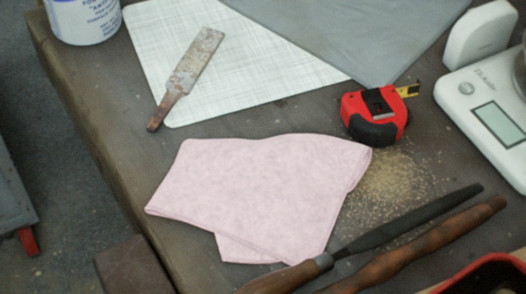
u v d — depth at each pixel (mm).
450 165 734
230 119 768
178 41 836
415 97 790
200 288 648
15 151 1836
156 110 763
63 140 1860
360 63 816
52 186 1772
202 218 679
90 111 778
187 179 698
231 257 660
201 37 831
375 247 675
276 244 668
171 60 817
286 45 834
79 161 1819
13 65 2021
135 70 811
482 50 801
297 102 784
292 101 785
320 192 700
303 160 707
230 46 832
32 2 2182
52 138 1863
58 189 1766
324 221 685
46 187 1770
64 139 1862
